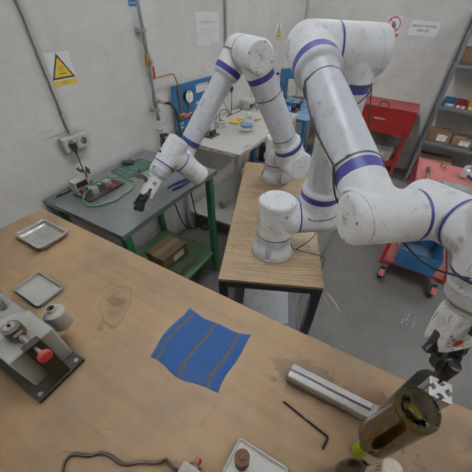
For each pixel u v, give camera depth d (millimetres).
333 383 764
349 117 548
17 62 1119
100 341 834
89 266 1064
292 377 735
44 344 651
